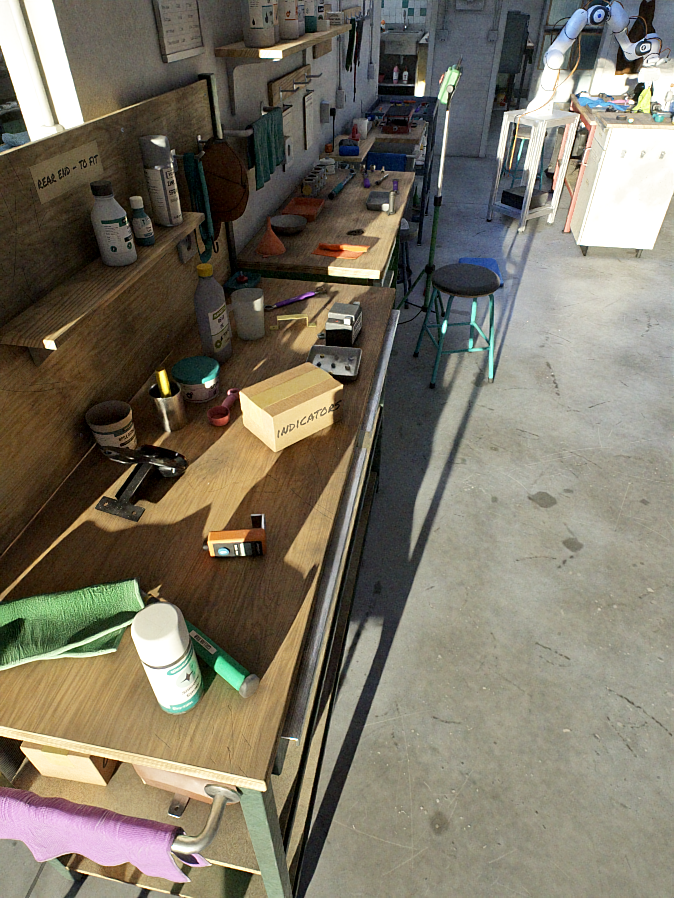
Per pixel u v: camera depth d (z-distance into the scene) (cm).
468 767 147.1
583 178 420.9
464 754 149.5
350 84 341.4
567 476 233.2
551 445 248.7
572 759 148.8
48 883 128.7
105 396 115.1
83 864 121.4
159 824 67.2
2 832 75.2
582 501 222.0
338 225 210.6
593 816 138.9
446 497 223.5
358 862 131.4
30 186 88.0
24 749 97.8
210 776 68.2
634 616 182.0
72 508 100.3
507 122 431.3
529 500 222.3
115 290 96.3
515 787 143.6
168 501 101.7
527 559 199.7
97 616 82.3
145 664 65.3
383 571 195.4
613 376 292.1
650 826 137.4
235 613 83.7
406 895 126.9
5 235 84.2
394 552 201.9
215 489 104.1
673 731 154.5
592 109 423.5
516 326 334.3
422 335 297.1
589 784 144.3
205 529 96.5
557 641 175.0
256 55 152.3
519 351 311.8
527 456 242.9
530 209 456.3
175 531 96.2
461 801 141.1
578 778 145.3
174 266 138.0
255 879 119.3
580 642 174.8
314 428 115.9
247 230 195.2
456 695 161.7
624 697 161.6
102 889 127.8
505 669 167.8
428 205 513.5
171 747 69.2
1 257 83.9
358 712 157.9
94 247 105.7
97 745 69.5
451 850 133.3
